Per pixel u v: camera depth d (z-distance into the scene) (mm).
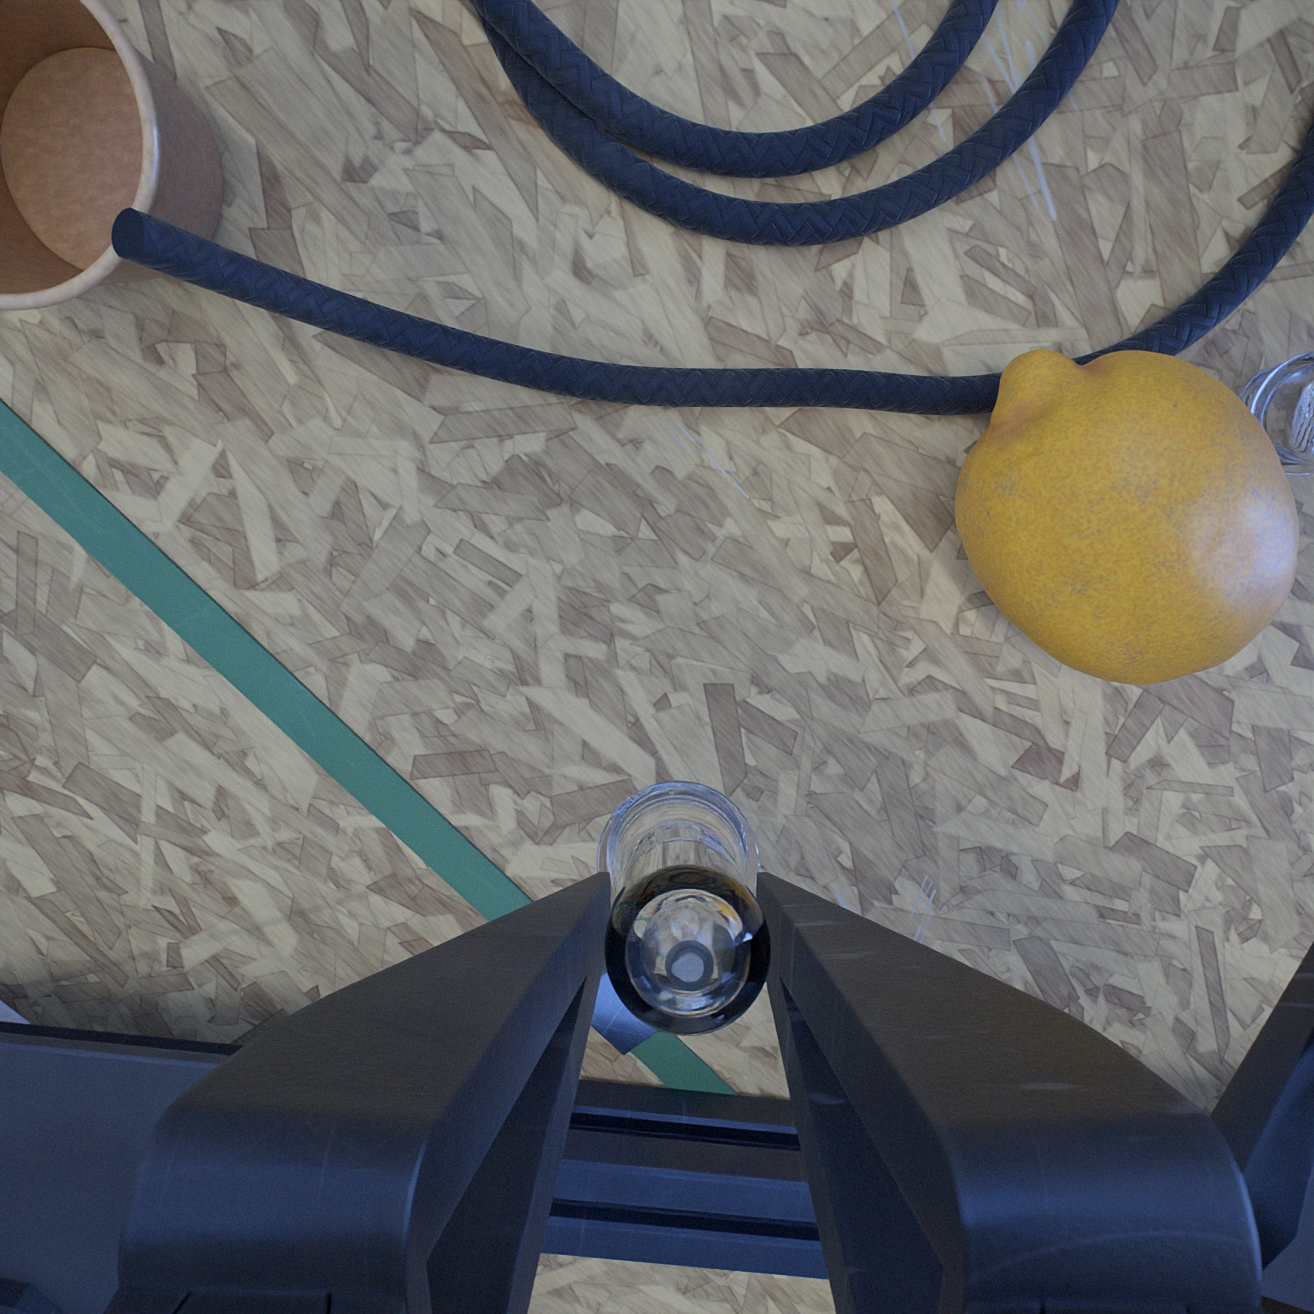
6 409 279
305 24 252
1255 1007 346
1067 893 332
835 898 332
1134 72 257
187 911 332
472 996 92
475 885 327
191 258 217
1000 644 304
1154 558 224
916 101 249
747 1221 331
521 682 307
